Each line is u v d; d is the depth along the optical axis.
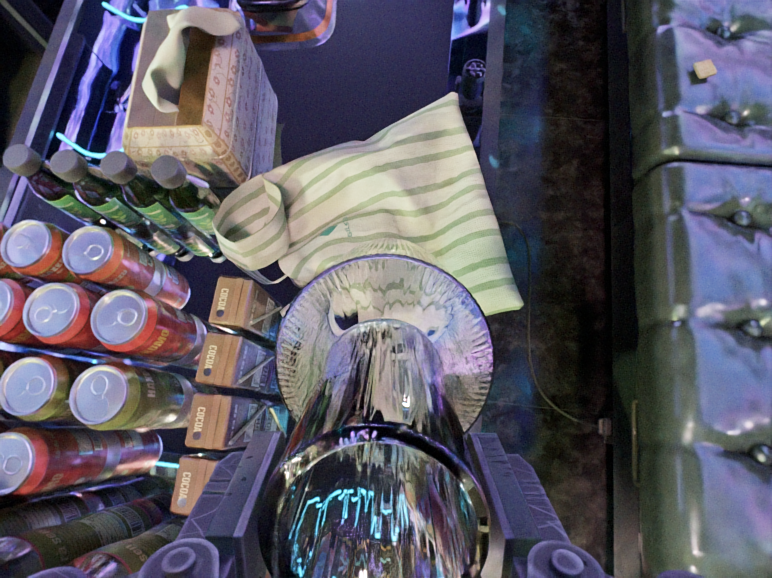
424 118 0.560
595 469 1.042
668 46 0.833
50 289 0.465
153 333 0.459
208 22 0.527
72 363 0.469
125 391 0.429
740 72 0.808
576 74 1.322
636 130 0.883
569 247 1.185
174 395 0.506
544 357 1.115
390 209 0.558
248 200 0.585
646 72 0.853
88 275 0.494
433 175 0.574
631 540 0.841
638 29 0.904
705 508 0.629
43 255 0.500
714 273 0.713
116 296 0.458
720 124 0.788
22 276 0.561
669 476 0.663
